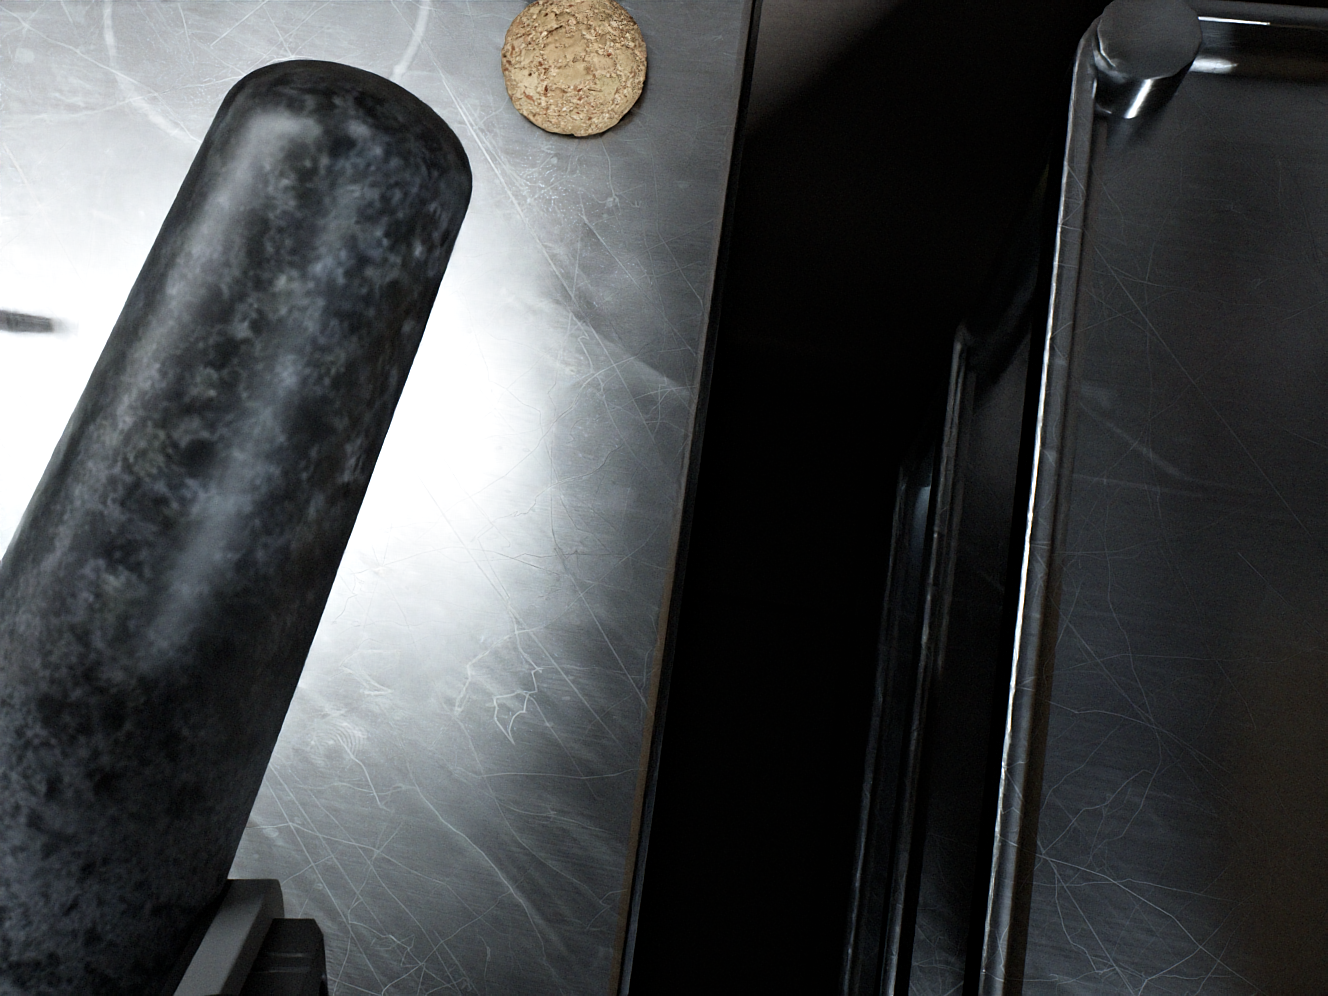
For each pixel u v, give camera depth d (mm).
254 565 235
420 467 534
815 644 1327
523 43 540
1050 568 518
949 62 731
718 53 541
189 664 235
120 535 235
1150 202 535
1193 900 494
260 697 241
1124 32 517
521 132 549
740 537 1354
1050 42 696
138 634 234
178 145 572
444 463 532
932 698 839
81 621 235
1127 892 498
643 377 525
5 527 557
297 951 242
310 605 243
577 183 542
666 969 1301
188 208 240
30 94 586
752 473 1362
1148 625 511
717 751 1325
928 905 822
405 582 527
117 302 565
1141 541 516
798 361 1269
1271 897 490
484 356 537
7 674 239
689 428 520
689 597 1353
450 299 542
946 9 684
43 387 564
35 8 593
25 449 561
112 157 576
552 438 527
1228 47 535
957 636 843
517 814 507
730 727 1327
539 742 510
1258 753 498
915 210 914
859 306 1104
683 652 1345
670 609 512
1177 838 498
